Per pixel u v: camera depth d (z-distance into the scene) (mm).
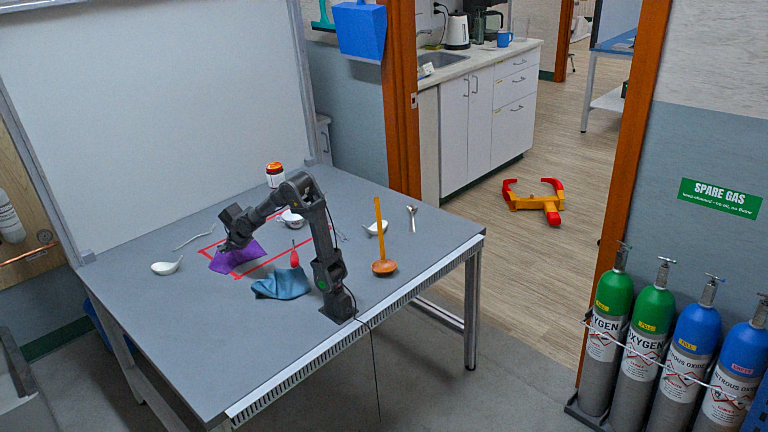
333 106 2590
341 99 2519
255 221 1524
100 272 1809
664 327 1608
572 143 4233
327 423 2060
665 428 1728
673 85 1414
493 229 3200
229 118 2113
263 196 2223
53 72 1631
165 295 1670
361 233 1911
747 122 1322
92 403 2232
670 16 1353
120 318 1586
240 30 2024
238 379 1341
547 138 4356
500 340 2385
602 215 3253
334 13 2150
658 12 1354
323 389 2209
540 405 2064
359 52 2161
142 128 1880
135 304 1640
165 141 1955
